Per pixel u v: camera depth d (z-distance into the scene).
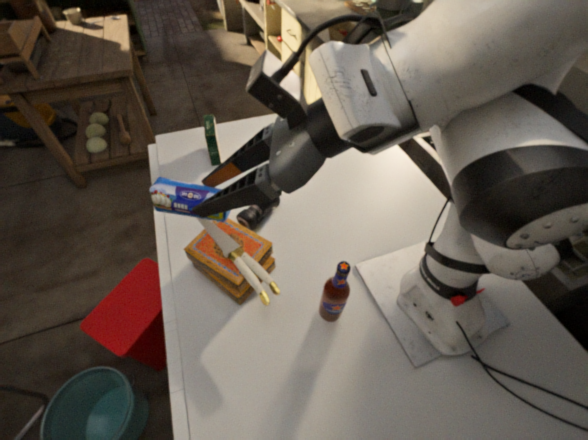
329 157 0.293
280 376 0.666
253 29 3.795
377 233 0.914
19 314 1.641
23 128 2.501
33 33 1.743
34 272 1.802
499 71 0.203
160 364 1.424
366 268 0.825
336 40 1.751
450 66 0.209
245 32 3.817
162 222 0.938
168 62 3.555
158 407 1.375
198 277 0.816
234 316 0.750
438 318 0.679
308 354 0.695
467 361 0.688
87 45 1.941
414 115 0.225
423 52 0.213
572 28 0.184
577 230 0.220
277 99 0.252
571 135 0.214
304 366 0.679
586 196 0.197
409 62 0.217
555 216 0.206
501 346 0.709
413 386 0.655
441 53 0.208
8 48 1.510
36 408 1.369
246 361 0.684
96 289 1.736
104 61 1.800
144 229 2.010
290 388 0.651
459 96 0.222
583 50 0.201
